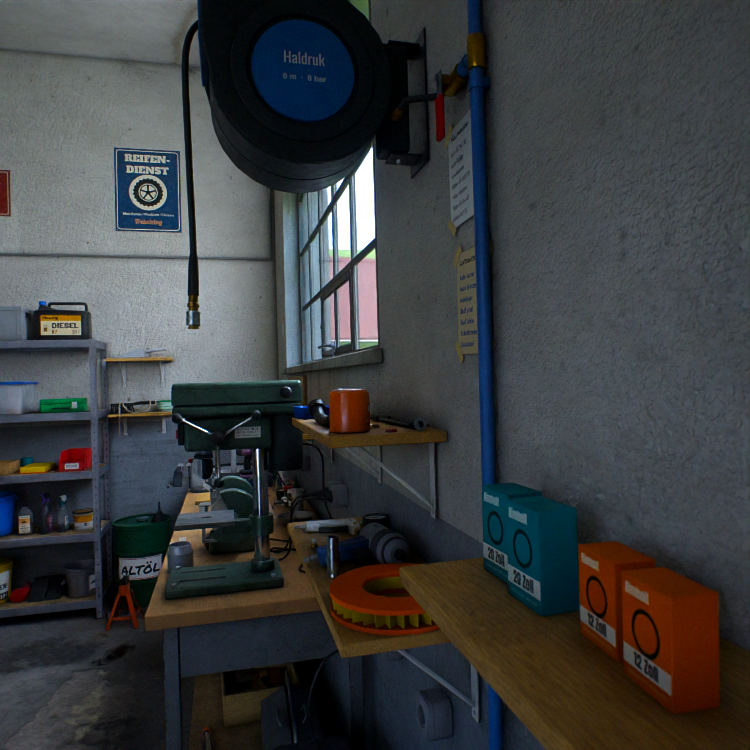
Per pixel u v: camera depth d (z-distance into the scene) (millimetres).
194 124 4365
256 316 4456
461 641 507
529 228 779
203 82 1151
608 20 612
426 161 1144
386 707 1580
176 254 4319
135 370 4239
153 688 2898
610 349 622
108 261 4202
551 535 538
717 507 490
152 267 4276
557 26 704
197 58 4258
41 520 3787
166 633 1565
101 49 4096
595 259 644
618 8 596
